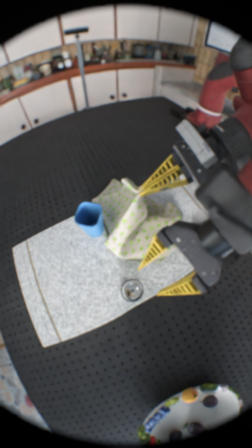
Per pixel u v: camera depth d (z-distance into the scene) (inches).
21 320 12.82
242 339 11.78
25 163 23.29
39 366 10.66
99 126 27.56
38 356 11.20
